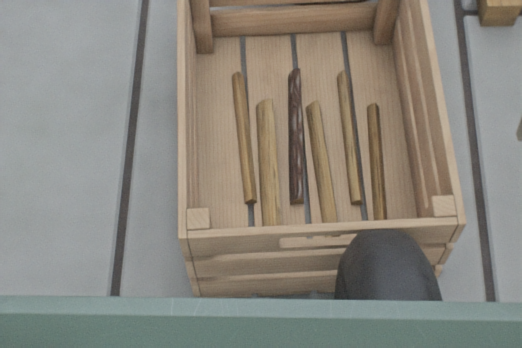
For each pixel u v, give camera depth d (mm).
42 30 1225
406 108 1097
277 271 949
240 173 1099
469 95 1171
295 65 1192
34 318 430
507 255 1055
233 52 1188
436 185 946
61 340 443
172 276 1047
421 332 431
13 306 428
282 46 1191
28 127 1149
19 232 1077
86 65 1196
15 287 1043
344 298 849
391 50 1186
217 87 1161
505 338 433
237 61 1180
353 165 1083
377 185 1075
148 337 439
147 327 433
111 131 1145
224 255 910
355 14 1162
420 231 862
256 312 426
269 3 1130
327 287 1009
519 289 1034
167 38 1216
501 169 1111
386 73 1168
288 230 849
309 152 1112
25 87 1179
